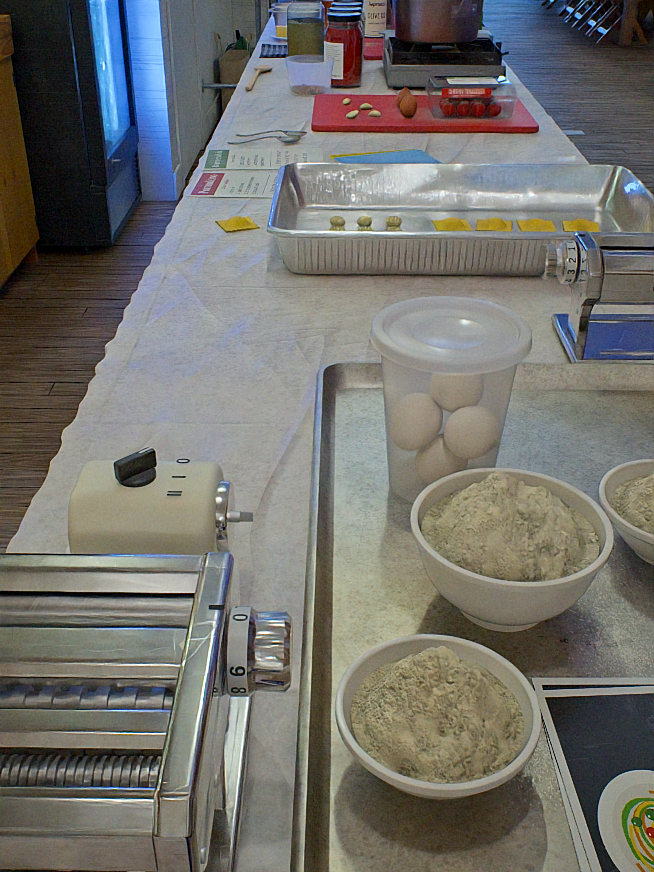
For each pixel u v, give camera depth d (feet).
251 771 1.810
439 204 4.779
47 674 1.445
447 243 3.886
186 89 15.823
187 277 3.998
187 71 15.907
